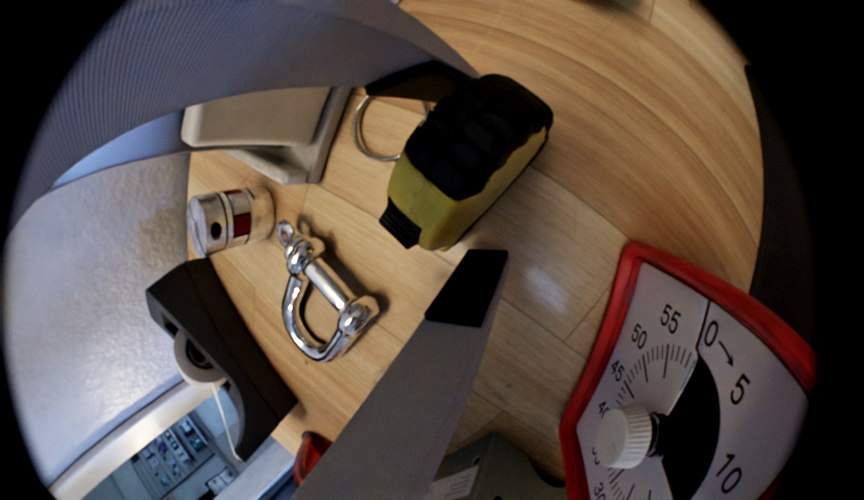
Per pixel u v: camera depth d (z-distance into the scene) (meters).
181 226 0.189
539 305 0.078
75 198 0.055
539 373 0.087
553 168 0.061
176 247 0.195
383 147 0.081
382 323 0.110
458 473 0.099
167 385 0.251
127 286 0.149
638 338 0.052
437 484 0.105
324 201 0.100
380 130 0.078
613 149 0.050
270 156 0.088
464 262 0.069
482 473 0.086
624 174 0.051
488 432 0.108
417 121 0.072
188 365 0.137
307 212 0.106
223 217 0.089
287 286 0.110
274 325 0.152
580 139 0.054
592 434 0.065
